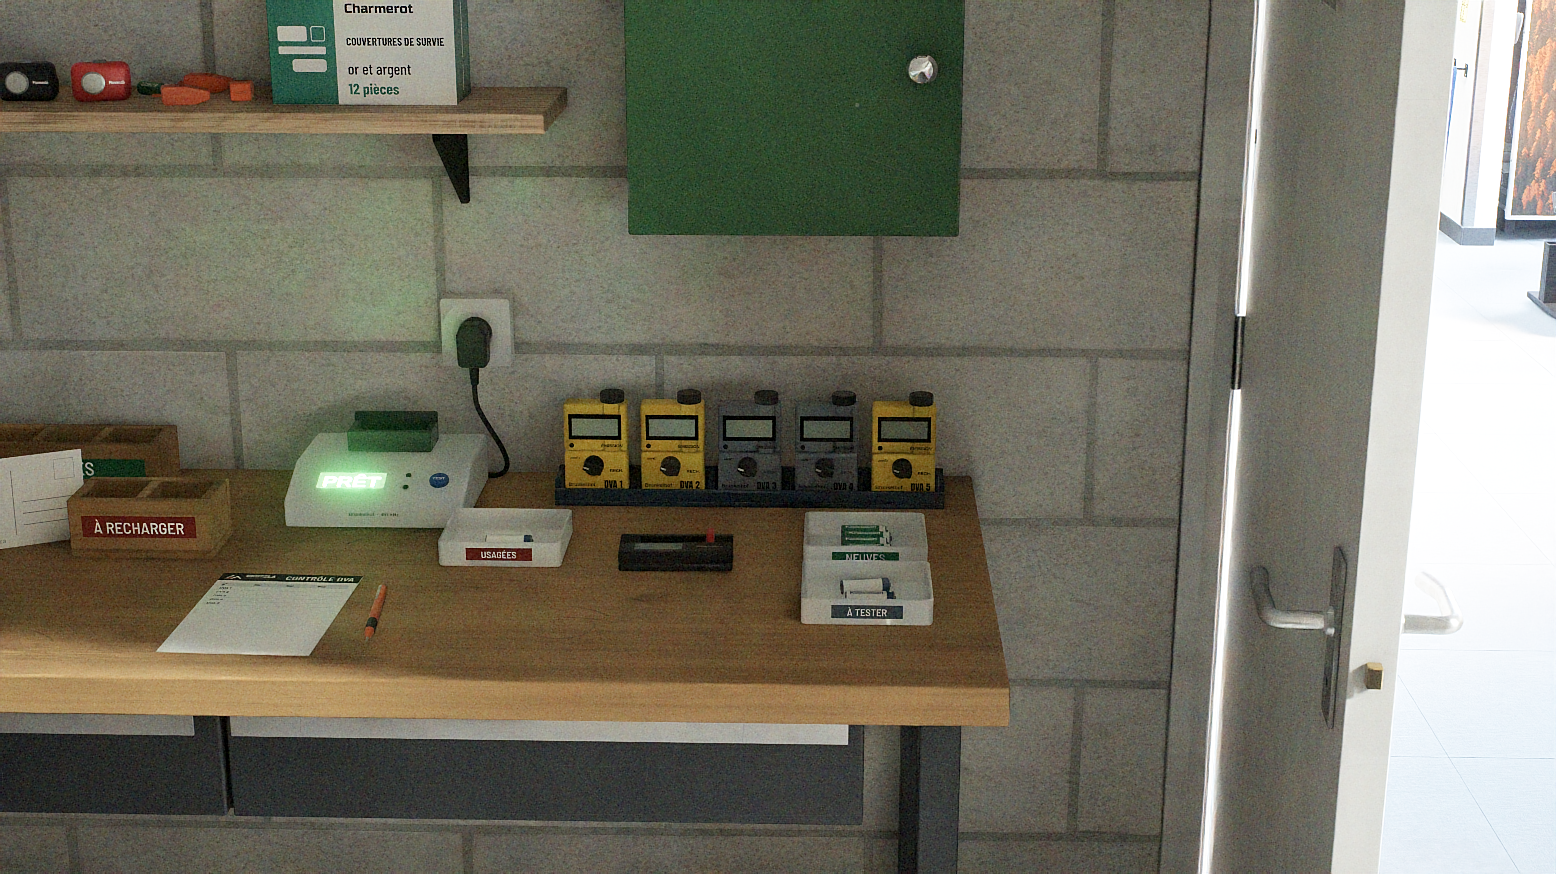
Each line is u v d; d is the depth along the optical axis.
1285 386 2.158
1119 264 2.486
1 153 2.490
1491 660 4.303
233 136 2.475
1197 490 2.564
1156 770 2.673
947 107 2.281
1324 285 1.929
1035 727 2.661
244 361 2.555
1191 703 2.645
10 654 2.043
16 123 2.267
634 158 2.308
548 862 2.737
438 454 2.443
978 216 2.475
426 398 2.561
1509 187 7.999
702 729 2.019
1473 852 3.539
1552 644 4.381
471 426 2.570
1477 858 3.519
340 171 2.485
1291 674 2.059
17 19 2.444
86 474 2.472
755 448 2.441
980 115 2.442
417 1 2.272
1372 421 1.689
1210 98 2.427
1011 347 2.520
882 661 2.027
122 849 2.751
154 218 2.508
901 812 2.617
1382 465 1.698
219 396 2.568
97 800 2.099
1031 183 2.462
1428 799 3.721
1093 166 2.455
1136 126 2.439
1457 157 8.127
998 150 2.453
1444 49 1.601
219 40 2.443
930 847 2.085
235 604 2.162
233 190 2.495
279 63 2.295
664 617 2.132
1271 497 2.236
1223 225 2.470
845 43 2.265
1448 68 1.604
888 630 2.100
